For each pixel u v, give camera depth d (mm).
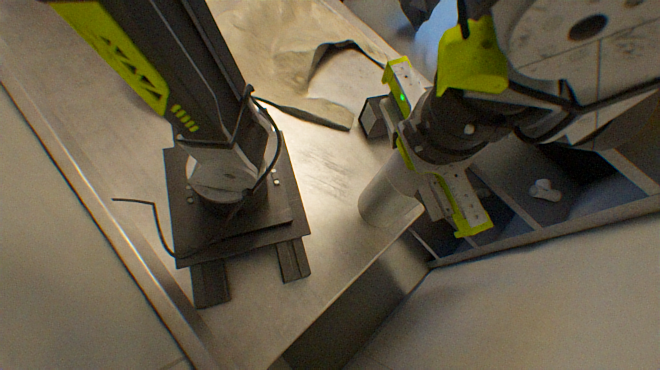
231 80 237
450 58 167
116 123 487
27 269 191
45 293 190
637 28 111
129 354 227
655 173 557
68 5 134
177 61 171
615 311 463
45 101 463
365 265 467
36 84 489
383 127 540
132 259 340
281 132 483
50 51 519
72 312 201
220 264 392
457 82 160
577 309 524
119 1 132
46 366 152
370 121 535
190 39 188
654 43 115
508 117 171
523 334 575
